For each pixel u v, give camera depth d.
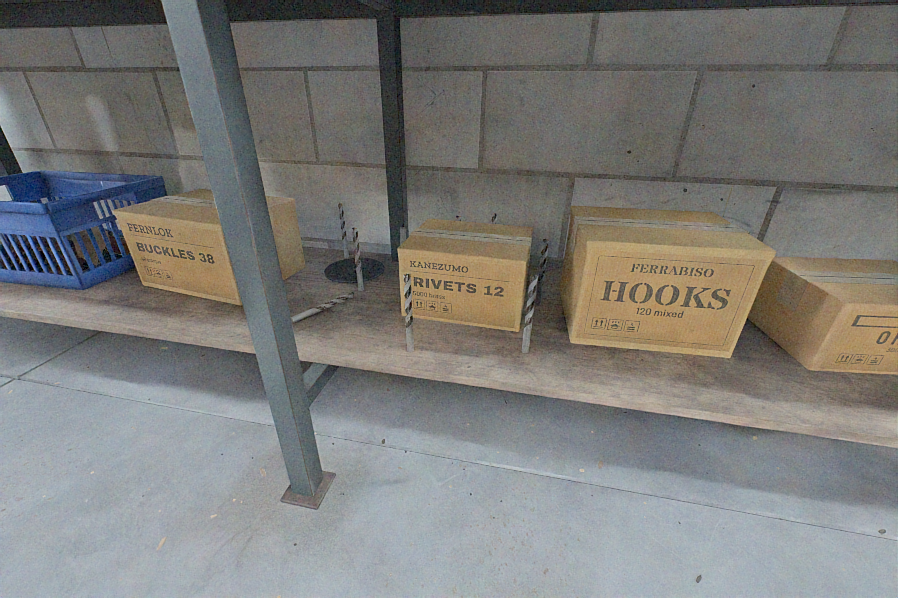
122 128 1.156
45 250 0.861
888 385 0.623
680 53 0.806
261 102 1.033
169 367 0.995
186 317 0.793
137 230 0.839
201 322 0.777
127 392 0.912
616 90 0.857
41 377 0.957
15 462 0.740
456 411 0.865
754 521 0.648
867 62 0.752
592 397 0.602
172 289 0.889
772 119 0.823
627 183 0.936
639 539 0.621
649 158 0.902
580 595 0.551
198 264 0.822
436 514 0.655
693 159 0.885
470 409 0.871
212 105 0.395
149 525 0.635
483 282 0.718
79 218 0.874
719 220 0.732
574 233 0.734
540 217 1.016
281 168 1.105
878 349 0.622
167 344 1.084
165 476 0.715
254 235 0.460
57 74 1.122
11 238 0.862
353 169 1.063
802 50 0.765
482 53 0.879
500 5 0.765
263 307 0.502
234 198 0.438
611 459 0.755
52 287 0.908
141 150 1.176
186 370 0.984
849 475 0.727
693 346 0.683
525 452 0.769
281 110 1.031
